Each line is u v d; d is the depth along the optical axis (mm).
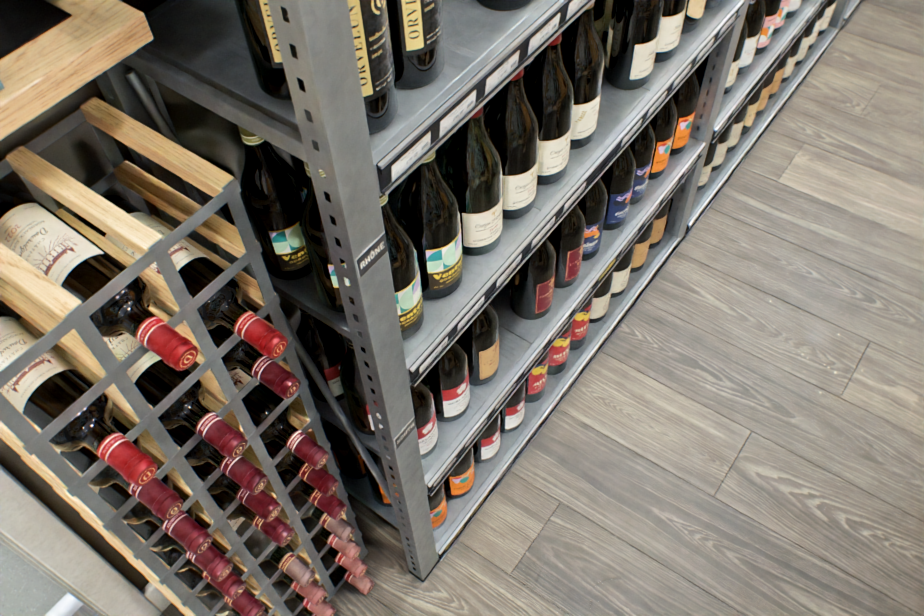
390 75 780
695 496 1747
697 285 2081
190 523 993
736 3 1547
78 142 980
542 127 1181
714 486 1759
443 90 852
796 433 1828
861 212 2211
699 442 1822
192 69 885
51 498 1236
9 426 739
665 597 1624
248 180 1041
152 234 787
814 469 1776
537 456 1813
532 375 1735
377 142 807
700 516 1721
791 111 2459
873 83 2523
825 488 1749
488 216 1131
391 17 782
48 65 693
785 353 1953
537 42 944
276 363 1013
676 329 2003
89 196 820
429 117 827
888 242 2146
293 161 1109
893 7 2750
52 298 744
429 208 1014
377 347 981
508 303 1599
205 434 958
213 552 1069
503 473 1777
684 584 1638
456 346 1311
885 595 1615
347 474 1721
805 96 2497
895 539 1679
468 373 1385
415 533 1460
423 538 1516
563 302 1597
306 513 1399
